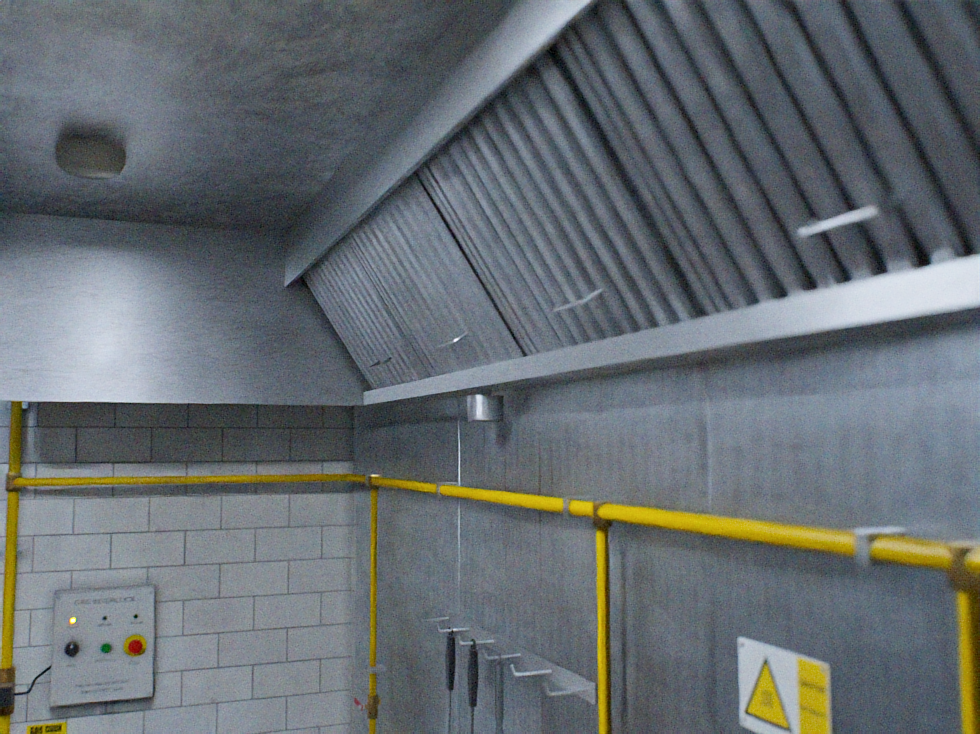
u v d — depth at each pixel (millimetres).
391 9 1172
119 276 2256
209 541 2762
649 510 1229
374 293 1980
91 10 1173
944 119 684
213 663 2739
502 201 1296
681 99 893
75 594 2556
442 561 2110
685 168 971
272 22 1207
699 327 1038
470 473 1959
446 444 2107
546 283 1322
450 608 2051
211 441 2786
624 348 1191
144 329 2267
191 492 2754
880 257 826
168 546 2719
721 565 1141
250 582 2795
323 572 2877
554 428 1588
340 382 2433
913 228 781
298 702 2819
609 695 1331
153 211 2177
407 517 2371
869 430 923
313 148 1719
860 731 923
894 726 883
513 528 1740
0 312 2156
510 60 1025
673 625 1235
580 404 1502
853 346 946
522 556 1698
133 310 2262
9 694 2431
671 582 1242
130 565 2678
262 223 2297
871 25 687
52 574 2603
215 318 2331
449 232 1512
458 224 1449
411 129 1373
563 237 1223
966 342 820
